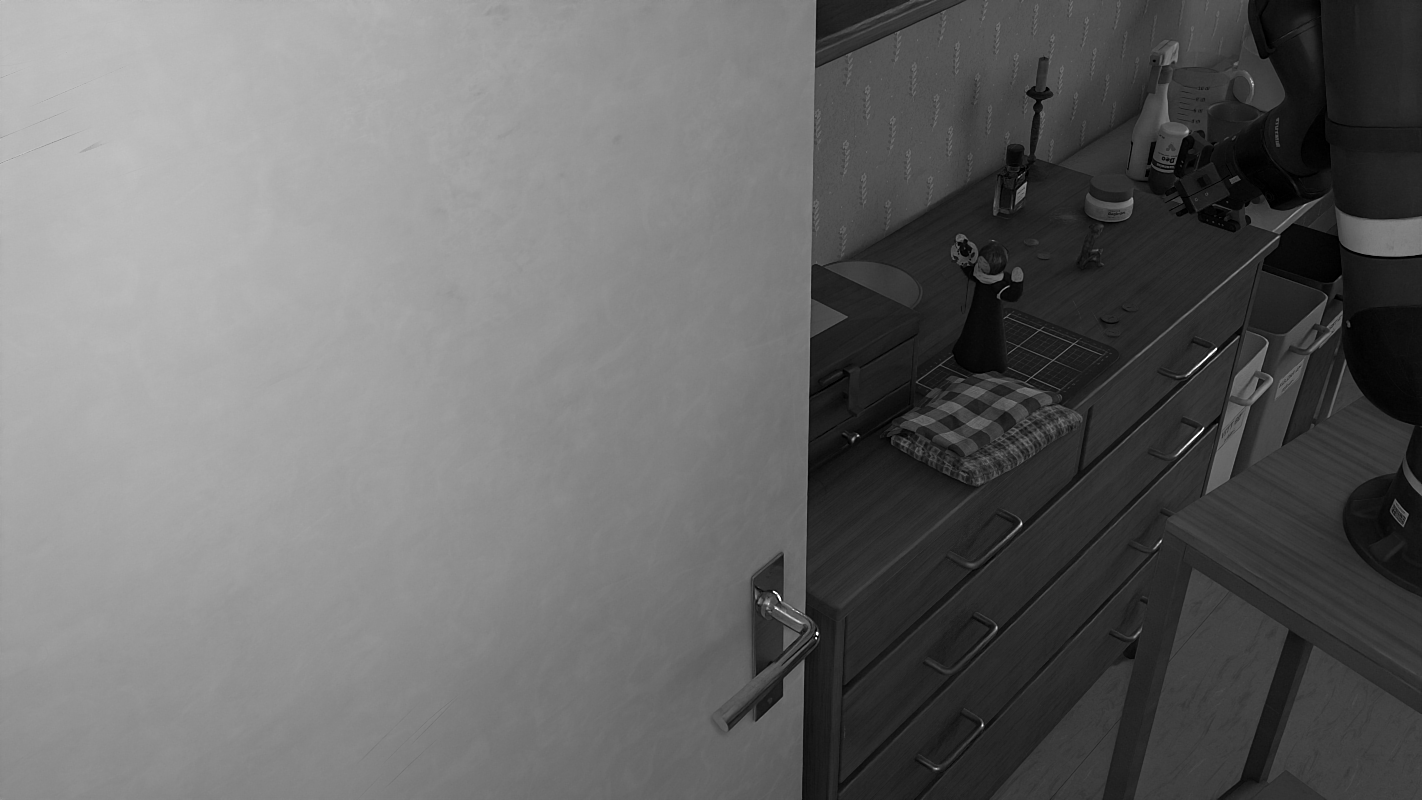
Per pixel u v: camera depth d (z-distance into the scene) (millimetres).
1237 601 2450
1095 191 1888
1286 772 1823
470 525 756
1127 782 1592
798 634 1144
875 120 1778
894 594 1376
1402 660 1198
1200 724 2212
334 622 701
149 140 521
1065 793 2105
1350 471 1425
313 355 623
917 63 1800
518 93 661
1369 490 1383
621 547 883
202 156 541
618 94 717
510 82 654
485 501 758
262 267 583
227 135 546
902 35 1747
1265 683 2282
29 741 582
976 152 2017
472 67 632
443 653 781
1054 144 2202
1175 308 1698
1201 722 2216
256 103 551
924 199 1956
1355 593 1271
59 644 575
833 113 1700
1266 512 1374
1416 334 996
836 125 1715
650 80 732
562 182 709
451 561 755
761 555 1038
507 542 788
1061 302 1719
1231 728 2203
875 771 1532
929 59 1818
